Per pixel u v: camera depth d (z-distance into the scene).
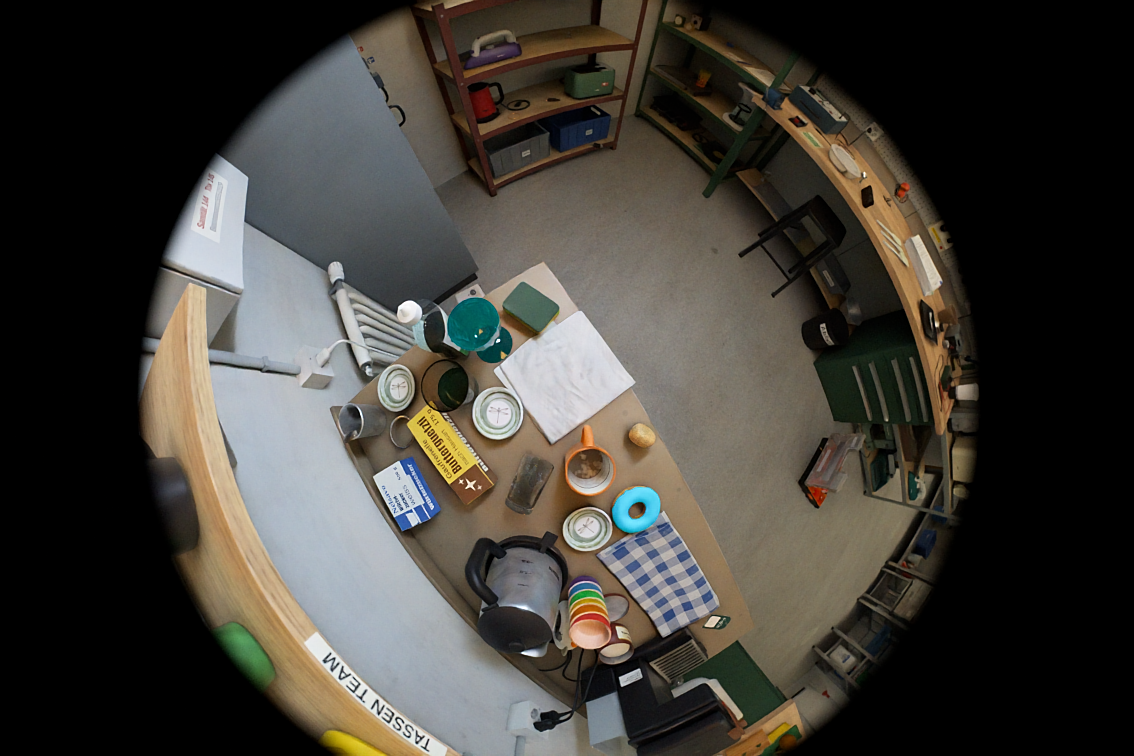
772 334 1.469
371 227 0.695
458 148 1.279
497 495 0.539
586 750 0.348
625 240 1.484
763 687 0.703
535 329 0.519
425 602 0.431
